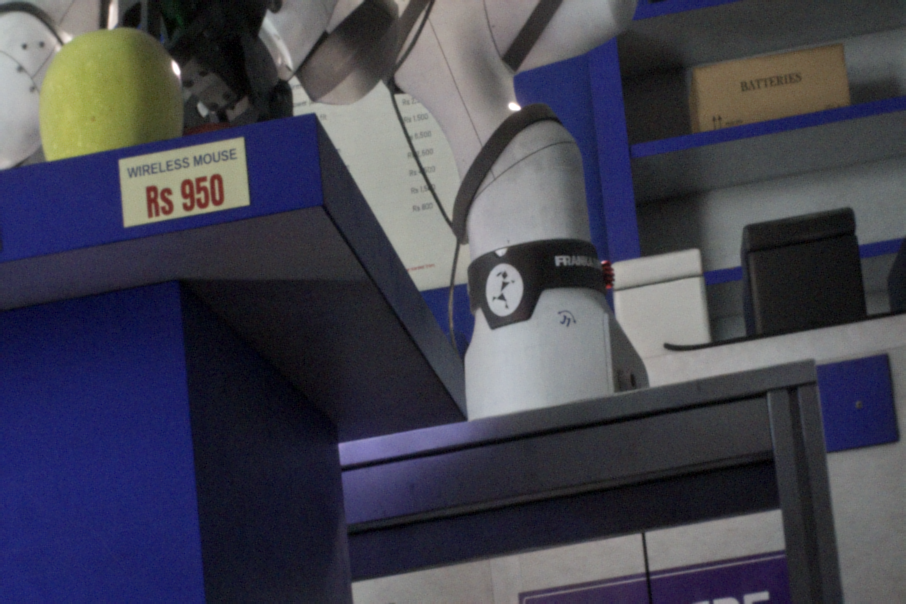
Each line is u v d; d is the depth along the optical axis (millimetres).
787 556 1697
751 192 4654
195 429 1121
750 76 4378
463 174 1990
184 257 1083
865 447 2642
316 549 1470
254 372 1310
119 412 1118
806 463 1709
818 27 4574
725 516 2146
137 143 1119
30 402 1123
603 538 2174
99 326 1124
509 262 1940
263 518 1286
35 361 1125
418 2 2000
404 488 1753
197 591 1102
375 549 2190
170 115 1131
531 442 1741
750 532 2644
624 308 2743
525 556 2668
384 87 4768
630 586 2650
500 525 2172
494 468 1743
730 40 4568
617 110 4316
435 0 1916
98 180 1040
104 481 1114
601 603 2651
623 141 4307
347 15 1854
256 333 1280
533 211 1946
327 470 1560
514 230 1946
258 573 1251
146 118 1119
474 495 1743
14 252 1040
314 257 1124
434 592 2674
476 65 1987
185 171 1035
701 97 4380
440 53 1989
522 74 4747
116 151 1041
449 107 1990
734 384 1718
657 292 2741
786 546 1698
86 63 1114
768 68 4378
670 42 4520
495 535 2172
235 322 1243
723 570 2641
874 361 2647
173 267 1099
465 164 1984
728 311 4563
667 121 4691
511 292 1936
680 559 2648
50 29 2044
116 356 1121
